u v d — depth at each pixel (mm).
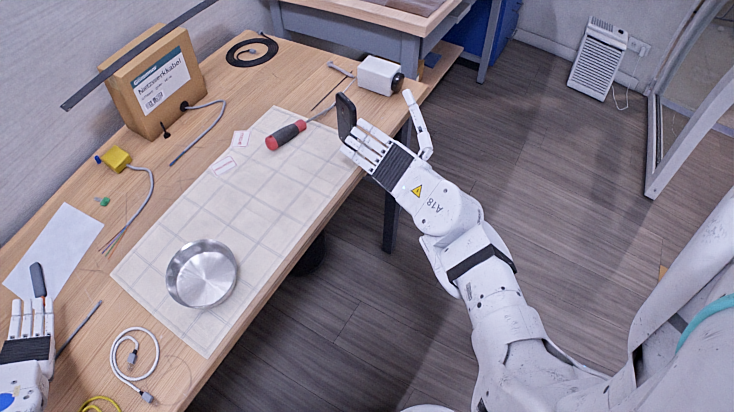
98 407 532
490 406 376
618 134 2002
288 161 840
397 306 1463
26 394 385
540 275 1517
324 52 1081
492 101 2137
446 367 1321
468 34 2128
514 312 449
